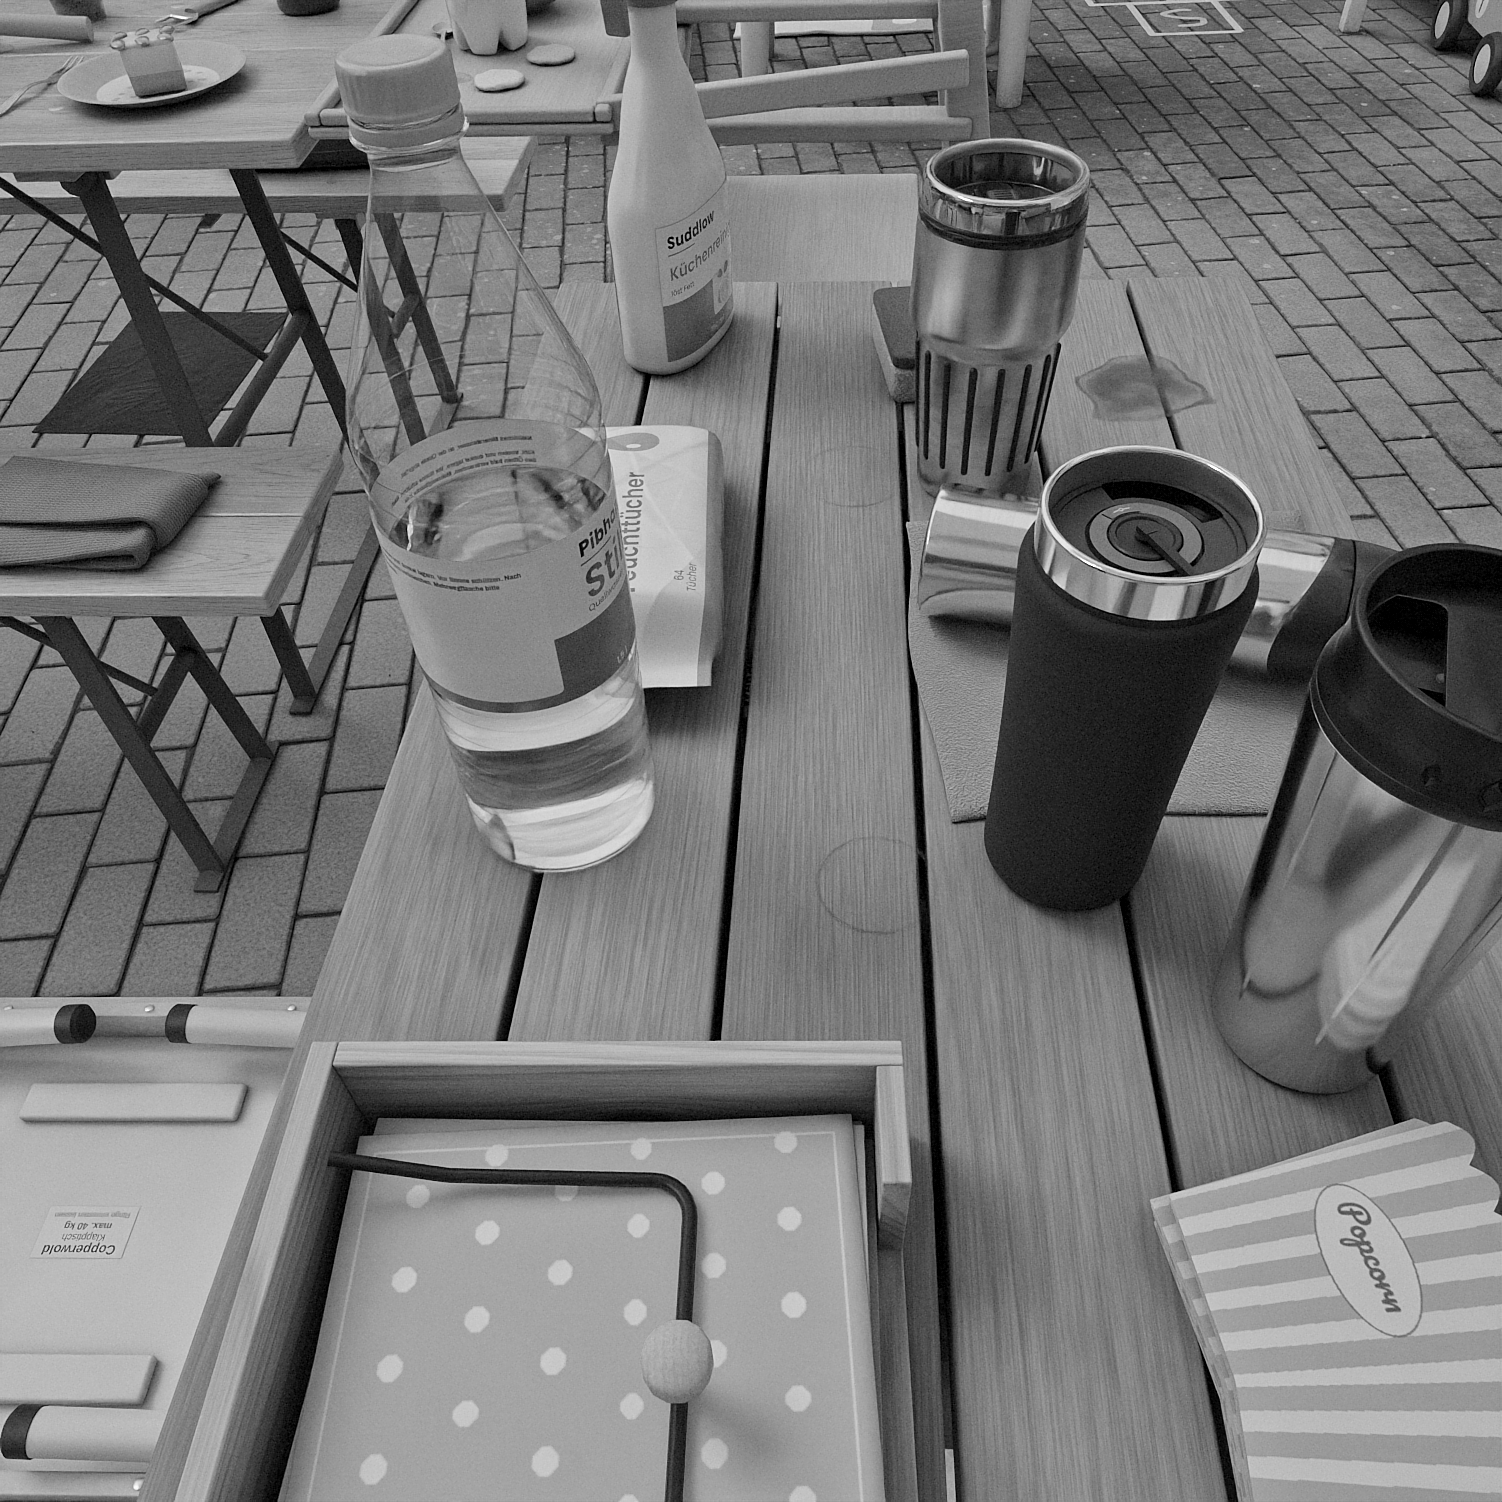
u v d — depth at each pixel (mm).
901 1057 390
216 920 1453
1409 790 318
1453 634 338
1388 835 332
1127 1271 402
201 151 1126
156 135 1129
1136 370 787
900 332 768
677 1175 391
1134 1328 390
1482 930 352
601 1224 381
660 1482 332
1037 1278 402
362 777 1599
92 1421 988
